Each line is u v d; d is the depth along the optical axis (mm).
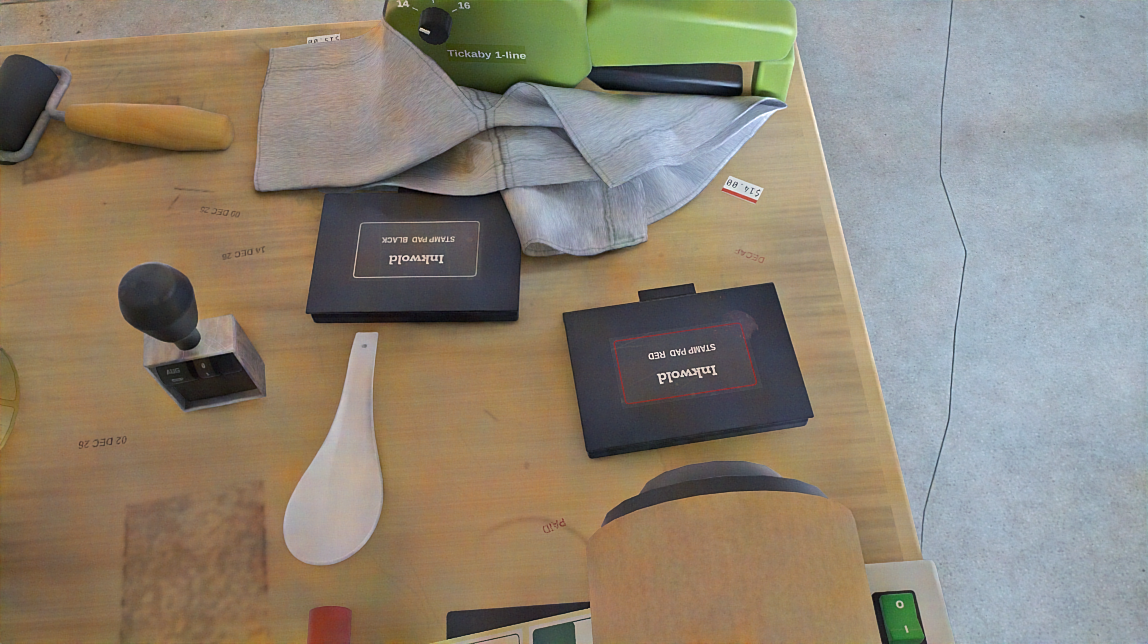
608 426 476
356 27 637
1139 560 1206
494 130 562
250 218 563
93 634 449
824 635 258
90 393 510
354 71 609
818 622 259
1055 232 1449
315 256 531
